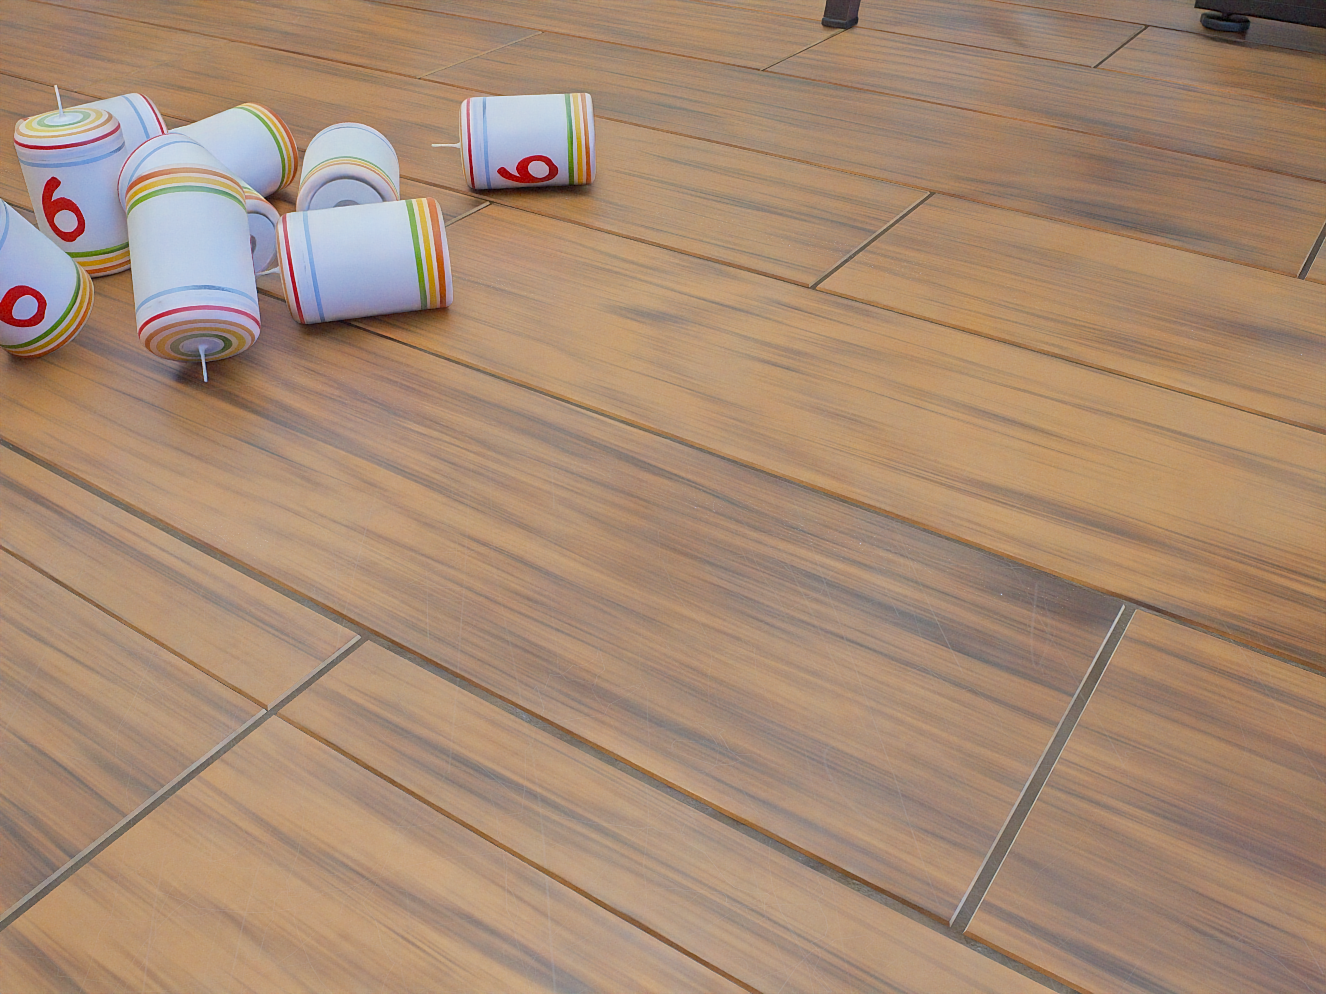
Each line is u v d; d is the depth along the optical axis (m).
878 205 0.685
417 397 0.516
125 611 0.404
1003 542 0.433
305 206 0.601
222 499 0.456
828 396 0.515
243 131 0.656
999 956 0.299
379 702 0.370
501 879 0.317
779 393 0.517
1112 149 0.761
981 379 0.526
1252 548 0.429
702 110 0.821
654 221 0.667
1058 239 0.647
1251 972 0.292
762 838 0.329
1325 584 0.413
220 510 0.450
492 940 0.302
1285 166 0.740
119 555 0.429
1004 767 0.347
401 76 0.890
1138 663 0.382
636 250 0.636
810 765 0.349
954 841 0.326
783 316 0.574
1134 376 0.529
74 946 0.299
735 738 0.357
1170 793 0.339
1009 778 0.344
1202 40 0.974
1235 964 0.294
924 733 0.358
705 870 0.319
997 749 0.353
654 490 0.460
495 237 0.650
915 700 0.369
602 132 0.786
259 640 0.392
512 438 0.489
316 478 0.467
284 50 0.954
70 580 0.417
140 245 0.509
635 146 0.764
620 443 0.486
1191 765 0.347
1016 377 0.528
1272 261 0.626
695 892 0.314
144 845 0.325
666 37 0.971
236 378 0.530
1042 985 0.291
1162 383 0.524
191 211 0.510
